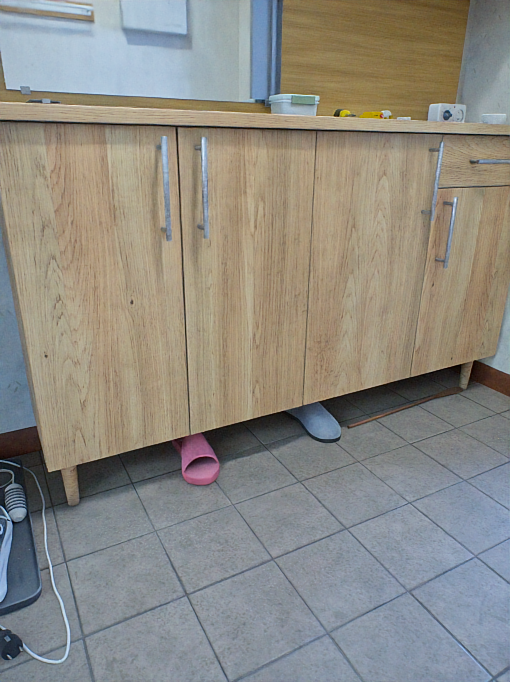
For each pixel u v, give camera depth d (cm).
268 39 135.8
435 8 157.9
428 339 157.2
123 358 110.6
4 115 83.9
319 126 112.4
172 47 125.2
